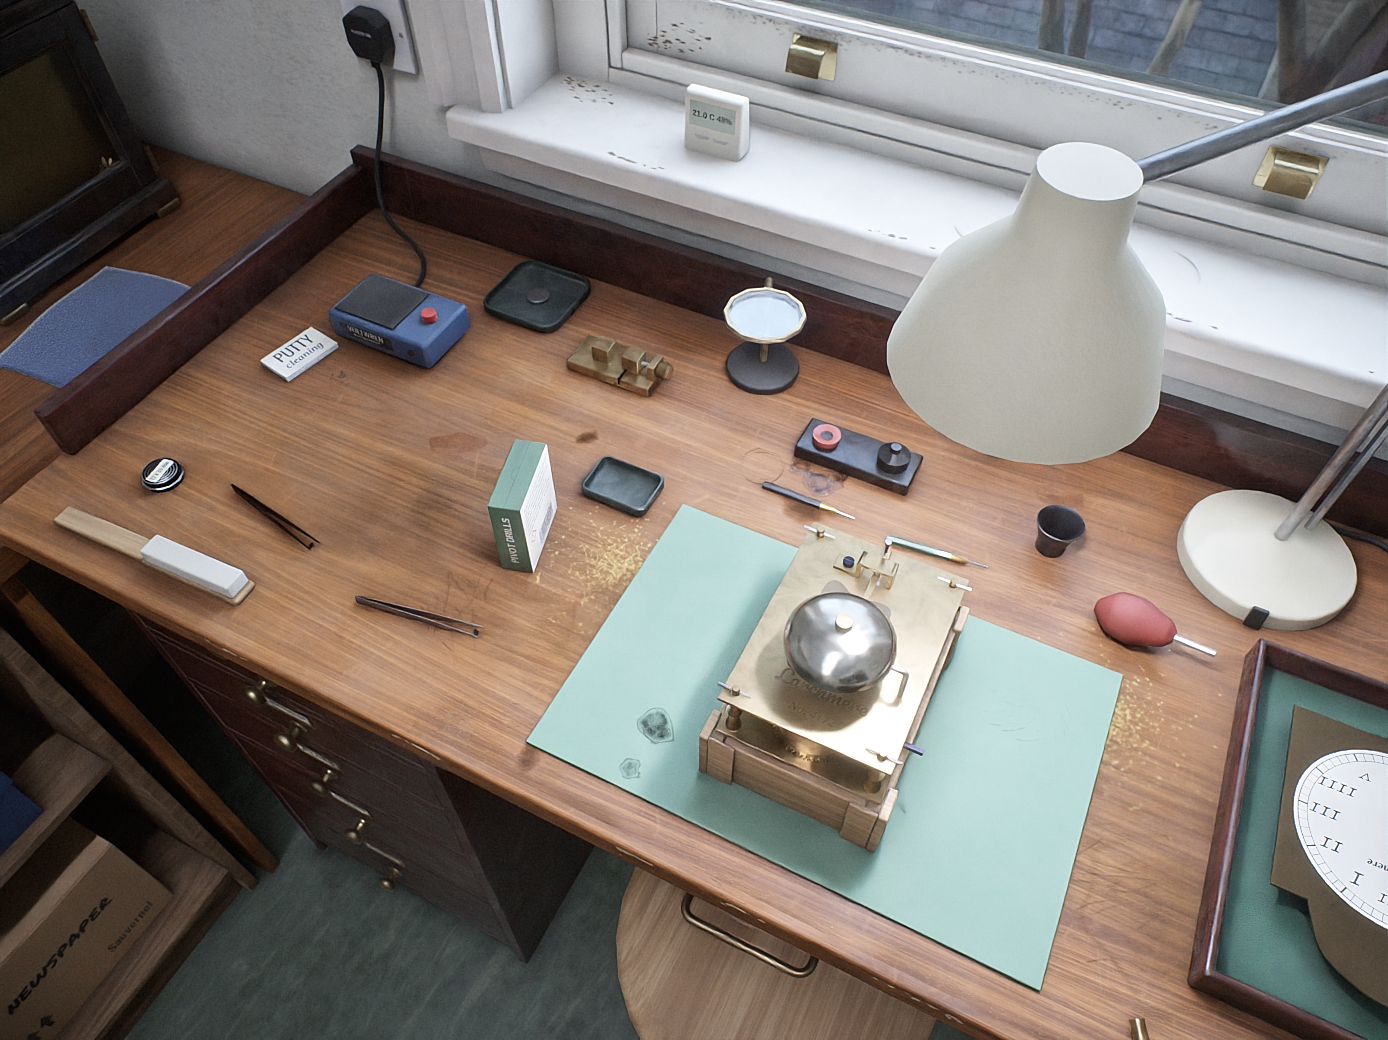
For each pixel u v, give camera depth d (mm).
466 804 1125
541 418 1027
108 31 1313
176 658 1184
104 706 1238
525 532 857
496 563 910
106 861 1386
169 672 1921
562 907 1648
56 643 1104
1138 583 900
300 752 1241
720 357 1086
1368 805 743
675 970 962
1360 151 862
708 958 969
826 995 949
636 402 1042
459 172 1203
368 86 1170
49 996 1383
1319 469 913
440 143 1183
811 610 684
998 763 787
